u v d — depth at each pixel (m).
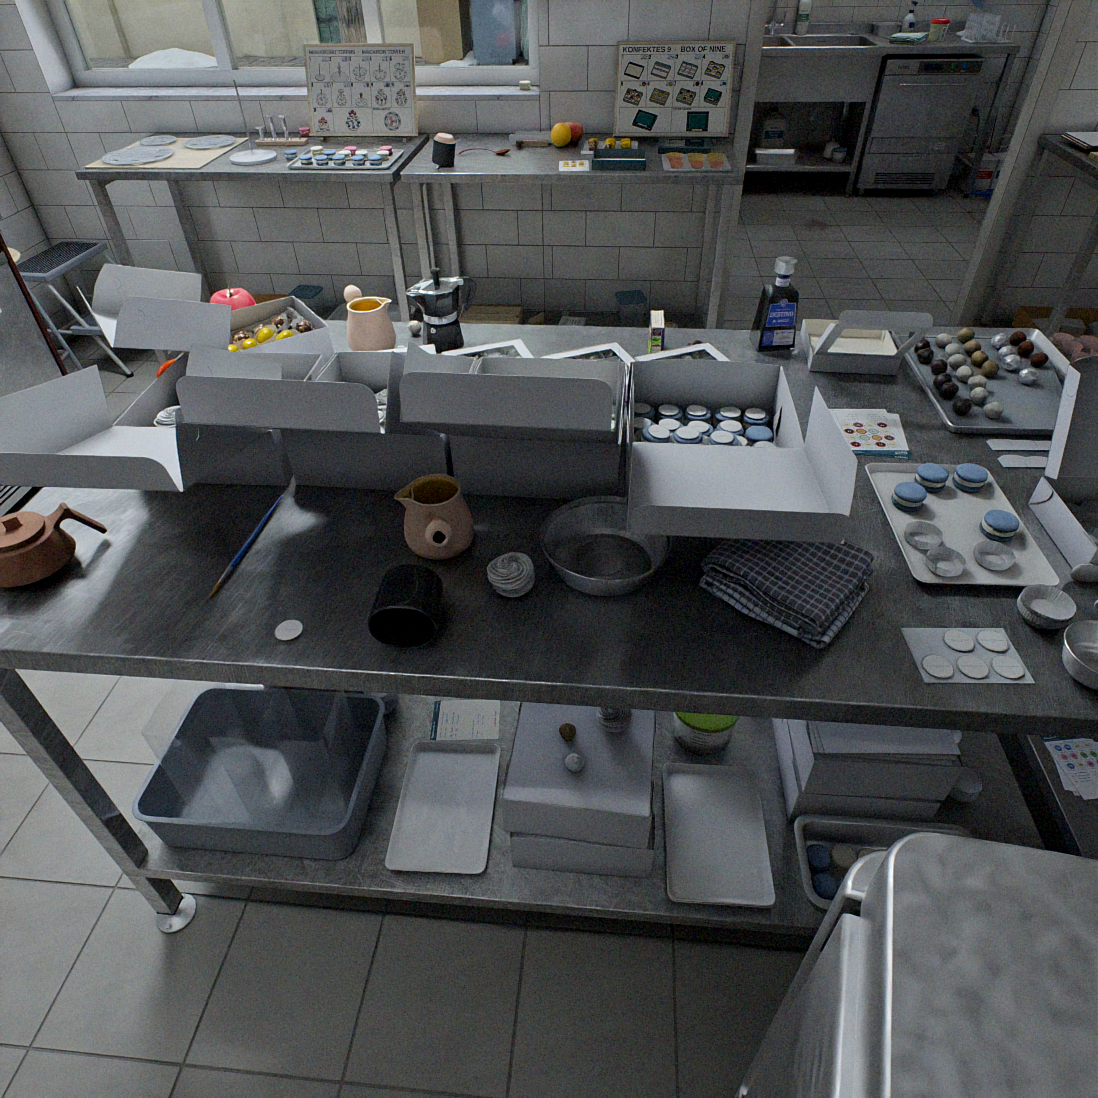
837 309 3.845
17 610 1.003
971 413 1.334
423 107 3.032
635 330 1.627
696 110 2.863
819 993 0.731
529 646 0.938
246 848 1.407
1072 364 1.050
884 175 5.268
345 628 0.967
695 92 2.842
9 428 0.956
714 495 0.961
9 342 2.538
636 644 0.937
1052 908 0.615
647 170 2.602
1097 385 1.058
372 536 1.108
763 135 5.421
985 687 0.877
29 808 1.771
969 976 0.578
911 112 4.890
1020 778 1.785
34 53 3.038
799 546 0.971
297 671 0.921
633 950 1.507
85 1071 1.365
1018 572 1.021
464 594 1.011
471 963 1.494
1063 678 0.885
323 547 1.091
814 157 5.359
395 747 1.601
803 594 0.913
